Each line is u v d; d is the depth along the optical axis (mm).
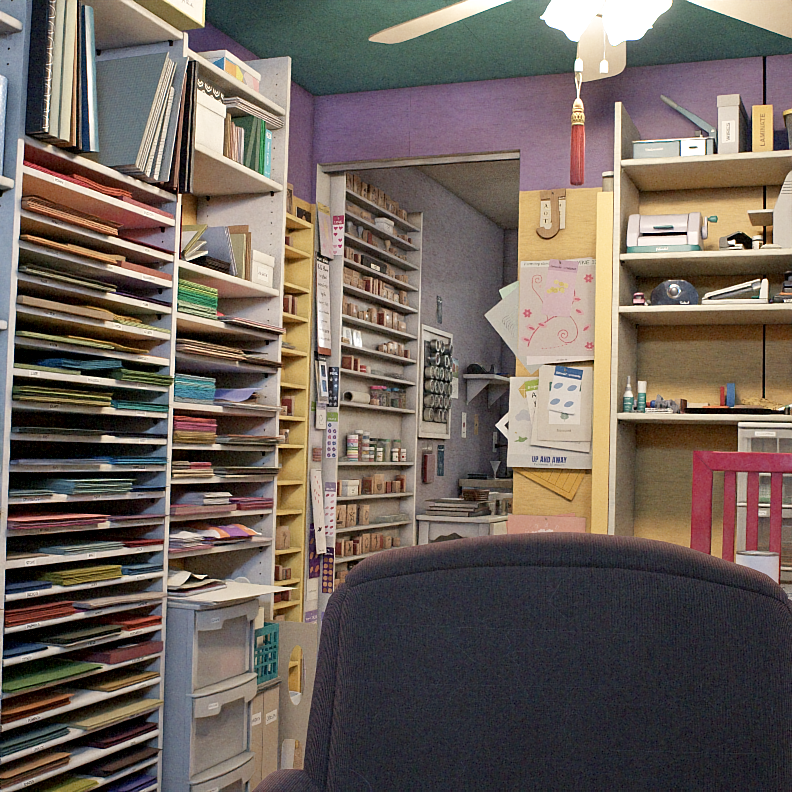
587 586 1286
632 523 3699
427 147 4065
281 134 3373
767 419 3261
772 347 3608
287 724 3251
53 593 2376
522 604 1284
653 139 3779
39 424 2786
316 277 4203
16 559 2280
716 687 1242
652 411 3536
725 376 3656
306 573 4161
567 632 1272
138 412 2675
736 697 1237
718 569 1297
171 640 2786
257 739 3115
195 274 2959
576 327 3816
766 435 3195
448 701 1260
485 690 1261
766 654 1247
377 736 1257
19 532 2283
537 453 3842
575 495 3809
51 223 2368
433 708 1259
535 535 1341
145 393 2818
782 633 1255
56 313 2388
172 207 2820
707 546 2427
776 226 3353
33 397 2295
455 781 1242
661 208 3758
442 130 4048
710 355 3676
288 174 4043
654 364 3739
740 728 1229
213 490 3389
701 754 1226
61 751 2518
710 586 1281
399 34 2905
